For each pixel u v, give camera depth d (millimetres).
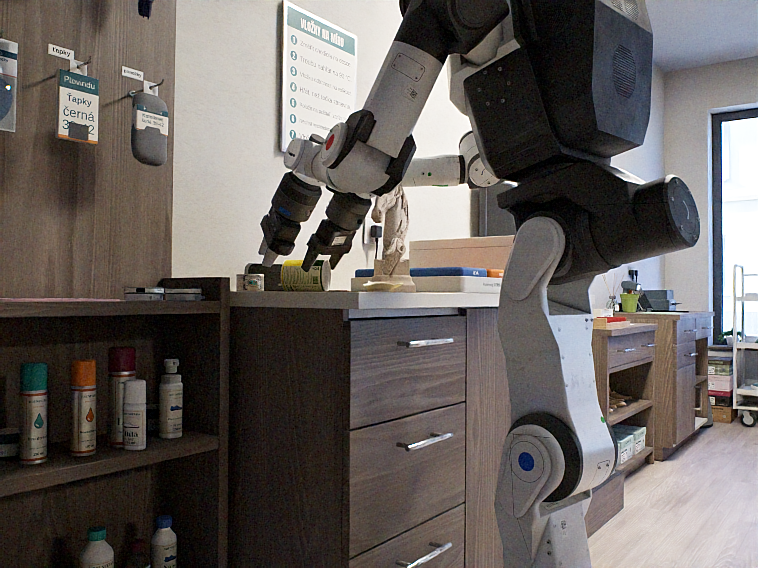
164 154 1392
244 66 1706
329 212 1461
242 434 1389
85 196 1332
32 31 1246
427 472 1423
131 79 1417
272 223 1379
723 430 4346
